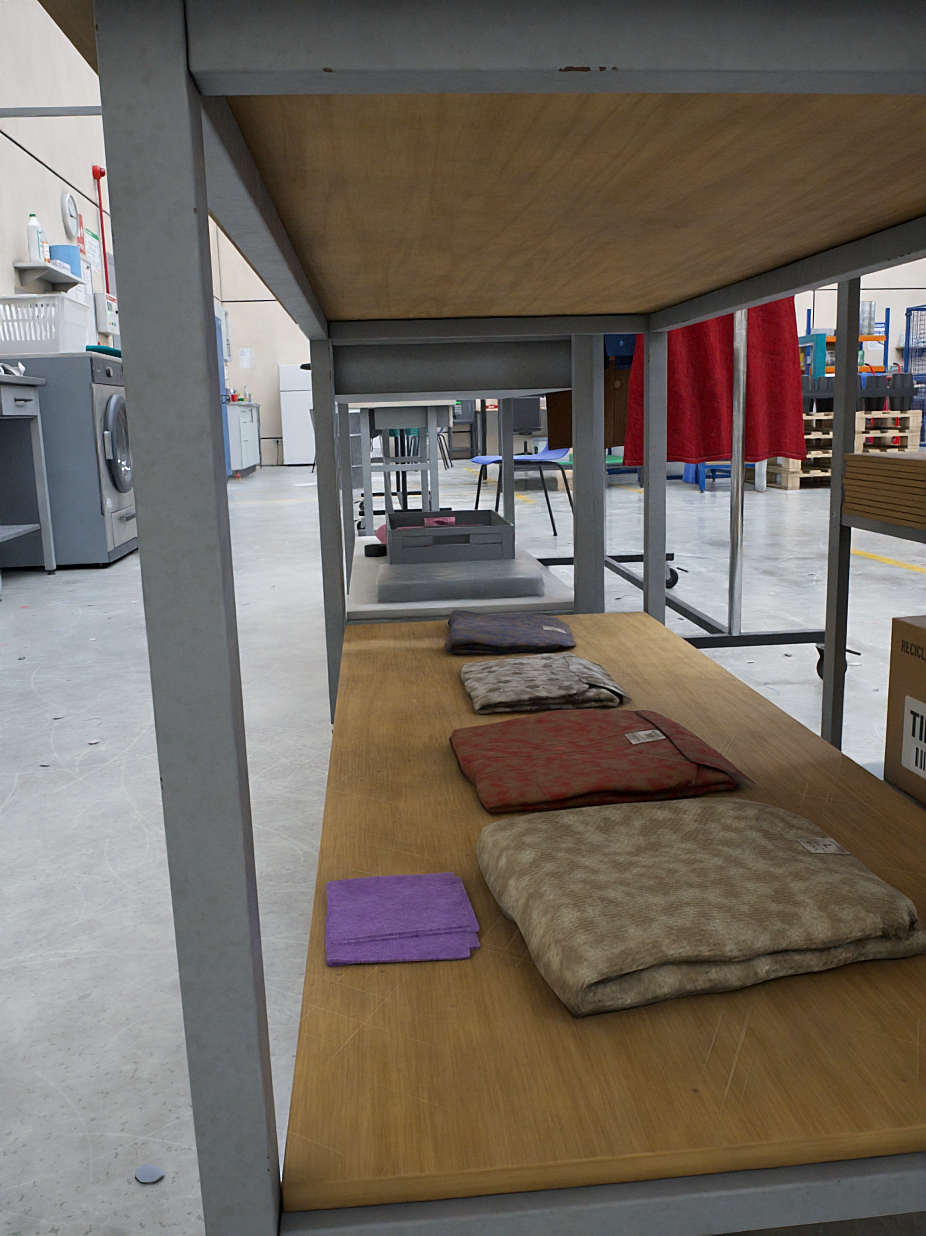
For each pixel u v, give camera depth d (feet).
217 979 1.779
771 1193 1.985
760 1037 2.360
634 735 4.249
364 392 7.501
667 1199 1.969
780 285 4.729
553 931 2.589
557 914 2.642
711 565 14.610
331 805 3.873
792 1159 2.032
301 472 43.435
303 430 48.581
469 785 4.039
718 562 14.871
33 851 5.457
